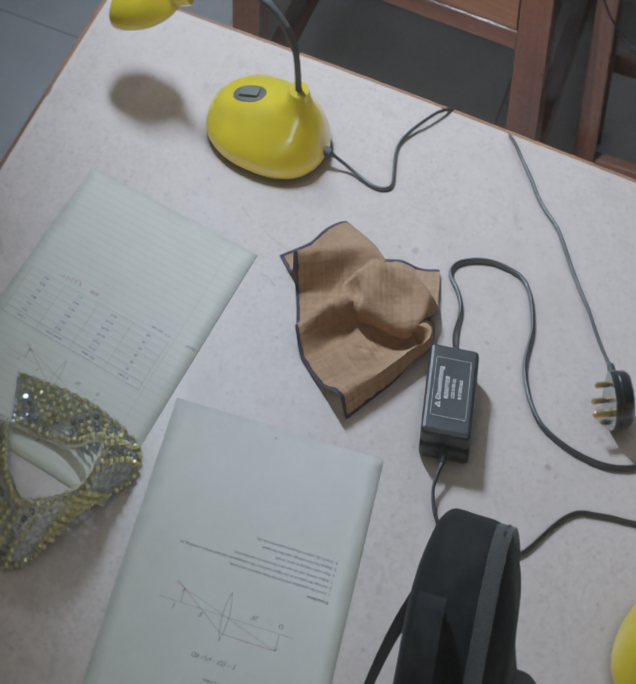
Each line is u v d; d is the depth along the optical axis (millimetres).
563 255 1605
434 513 1407
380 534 1399
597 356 1529
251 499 1415
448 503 1421
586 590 1373
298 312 1544
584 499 1429
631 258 1607
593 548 1398
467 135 1702
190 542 1386
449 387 1456
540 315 1556
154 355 1507
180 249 1587
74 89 1721
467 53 3191
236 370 1501
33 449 1436
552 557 1392
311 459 1443
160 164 1657
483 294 1569
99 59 1751
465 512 1142
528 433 1471
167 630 1333
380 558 1385
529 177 1662
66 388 1471
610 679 1321
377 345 1524
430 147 1689
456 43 3208
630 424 1459
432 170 1668
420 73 3149
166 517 1400
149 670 1310
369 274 1526
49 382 1478
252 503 1412
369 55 3174
